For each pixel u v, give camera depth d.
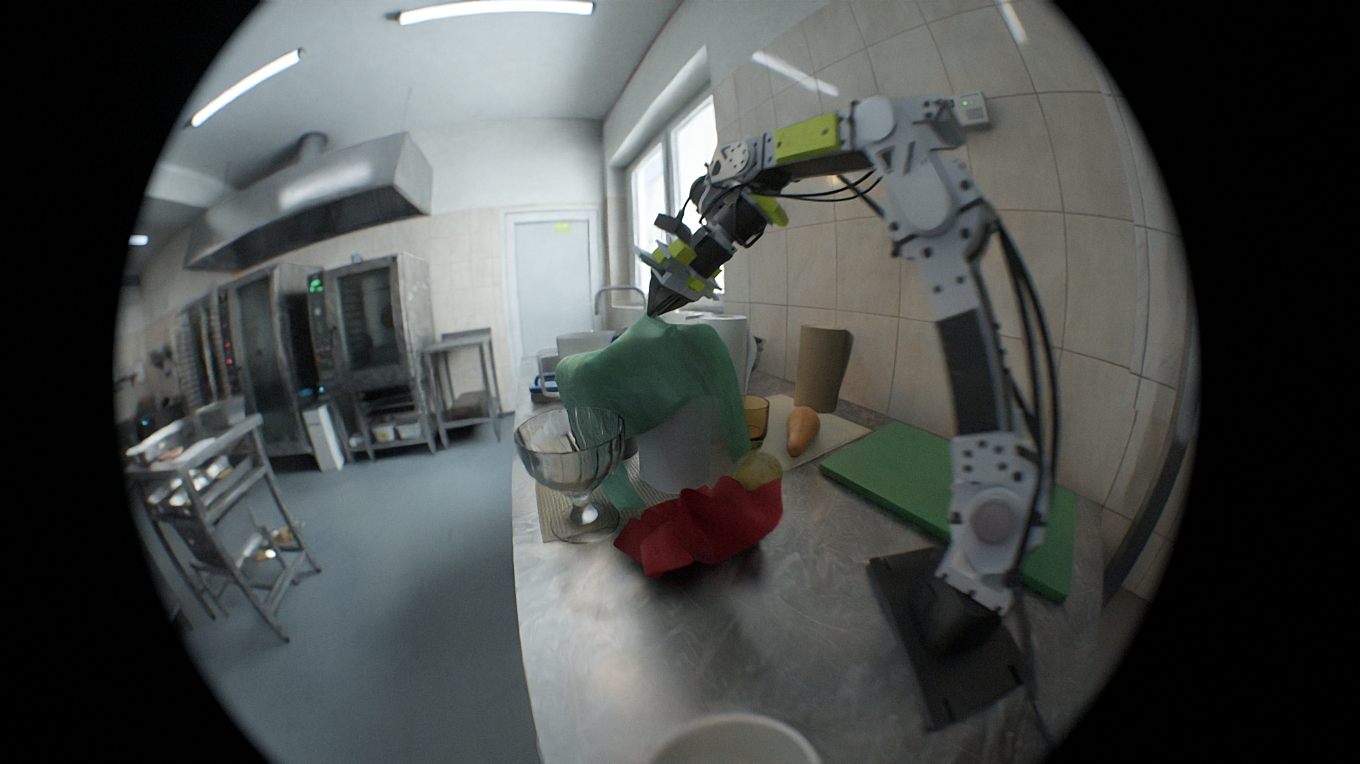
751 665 0.192
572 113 2.512
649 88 1.684
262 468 0.651
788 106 0.791
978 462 0.143
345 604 0.751
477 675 0.678
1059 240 0.236
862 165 0.233
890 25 0.346
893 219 0.186
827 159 0.242
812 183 0.817
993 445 0.133
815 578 0.275
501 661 0.758
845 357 0.731
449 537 1.359
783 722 0.135
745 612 0.249
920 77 0.371
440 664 0.675
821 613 0.231
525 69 1.656
